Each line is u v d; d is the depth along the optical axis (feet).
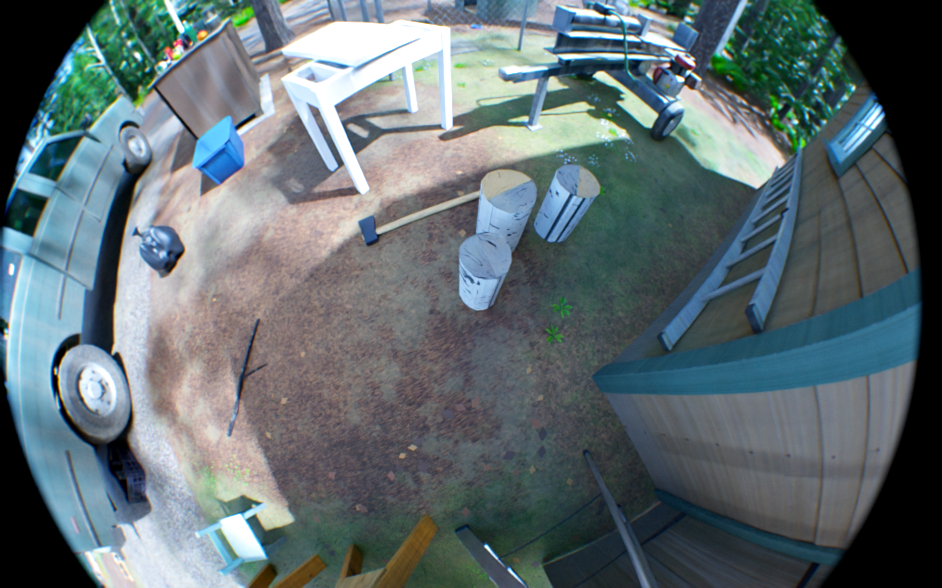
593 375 3.701
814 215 1.253
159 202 5.105
